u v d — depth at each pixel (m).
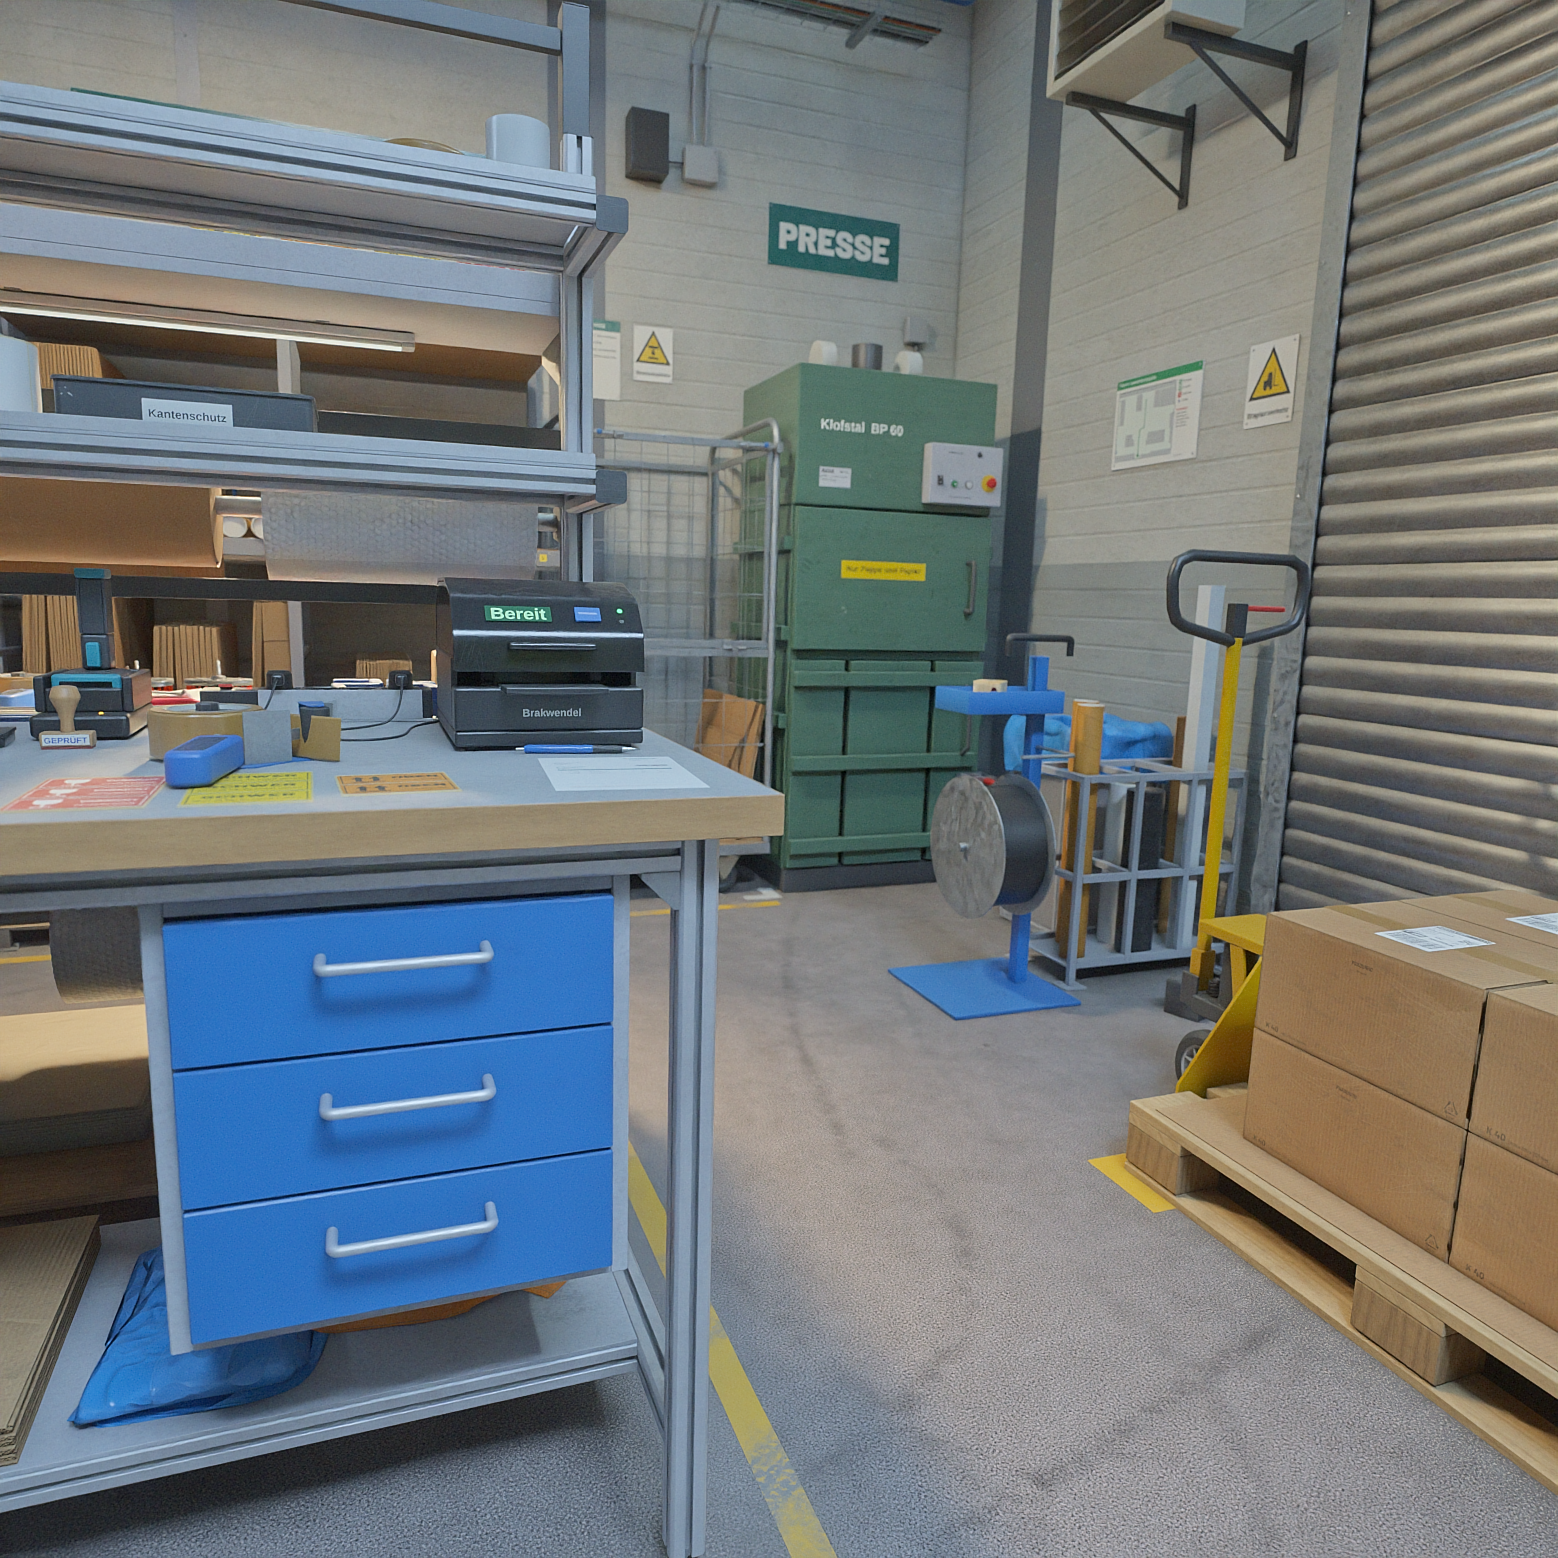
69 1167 1.723
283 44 3.784
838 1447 1.422
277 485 1.441
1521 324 2.415
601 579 4.476
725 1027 2.807
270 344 3.638
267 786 1.000
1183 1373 1.579
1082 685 4.090
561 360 1.559
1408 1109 1.661
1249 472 3.294
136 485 1.561
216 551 1.656
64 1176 1.696
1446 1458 1.431
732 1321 1.665
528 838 0.962
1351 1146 1.761
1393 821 2.771
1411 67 2.643
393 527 1.668
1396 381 2.709
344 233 1.419
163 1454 1.137
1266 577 3.246
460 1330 1.316
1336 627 2.912
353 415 1.575
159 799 0.930
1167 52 3.051
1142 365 3.721
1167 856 3.485
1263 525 3.250
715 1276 1.774
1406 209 2.668
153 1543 1.248
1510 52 2.420
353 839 0.910
